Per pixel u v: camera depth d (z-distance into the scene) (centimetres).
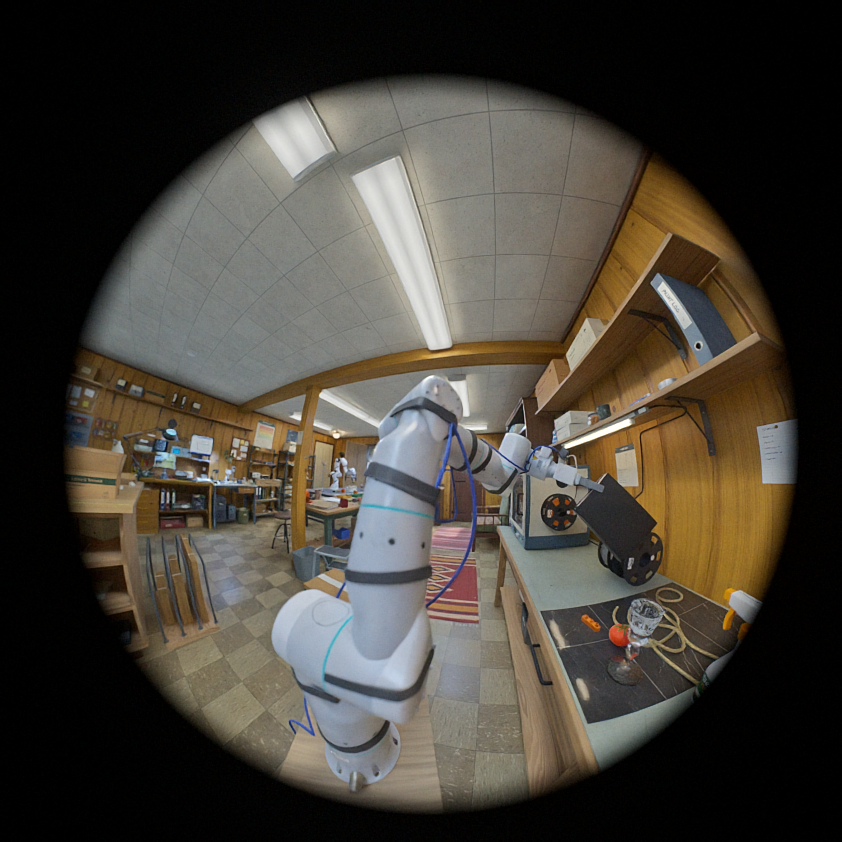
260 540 175.8
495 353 128.0
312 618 13.4
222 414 214.6
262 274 55.9
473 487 26.4
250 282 57.2
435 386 27.9
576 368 71.1
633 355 48.5
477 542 277.9
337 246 54.7
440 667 59.4
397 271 70.0
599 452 83.0
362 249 59.0
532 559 71.1
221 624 42.0
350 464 451.4
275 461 338.0
